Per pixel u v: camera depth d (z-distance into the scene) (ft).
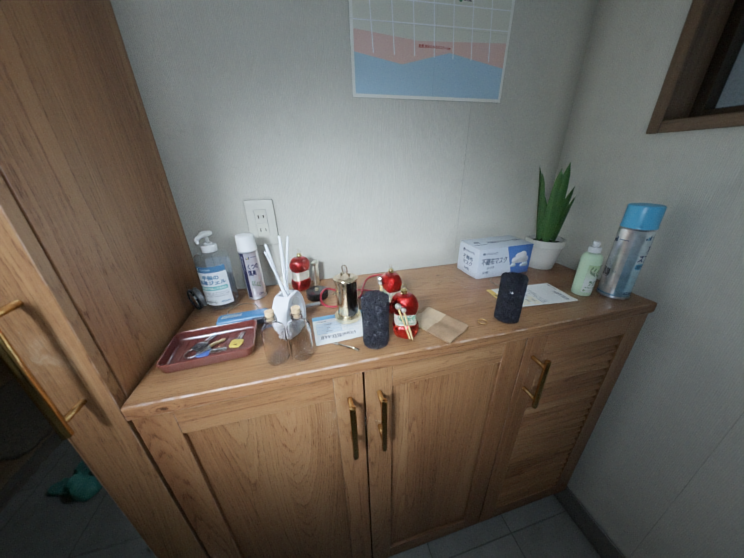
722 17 1.729
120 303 1.334
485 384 1.958
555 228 2.530
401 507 2.336
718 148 1.702
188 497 1.592
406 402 1.807
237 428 1.516
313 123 2.066
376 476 2.010
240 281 2.398
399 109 2.185
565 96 2.512
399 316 1.583
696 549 2.044
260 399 1.447
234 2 1.694
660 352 2.121
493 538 2.964
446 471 2.296
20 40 0.993
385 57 2.016
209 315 1.975
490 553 2.851
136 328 1.427
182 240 2.047
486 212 2.784
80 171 1.190
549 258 2.600
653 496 2.286
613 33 2.179
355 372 1.513
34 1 1.067
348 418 1.684
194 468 1.516
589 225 2.546
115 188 1.395
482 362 1.811
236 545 1.906
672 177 1.931
